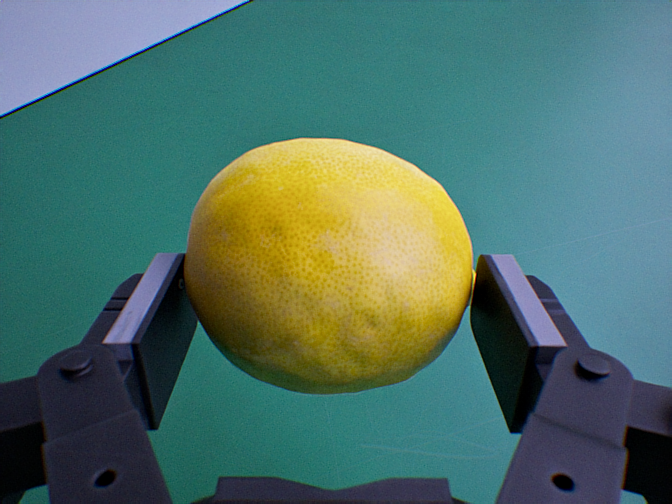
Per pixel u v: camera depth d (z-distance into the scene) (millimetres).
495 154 309
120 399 82
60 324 261
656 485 88
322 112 340
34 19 334
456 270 113
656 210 278
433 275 108
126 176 317
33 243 291
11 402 89
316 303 101
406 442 218
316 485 210
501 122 324
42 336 257
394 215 106
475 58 362
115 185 313
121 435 70
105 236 291
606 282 255
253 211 103
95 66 376
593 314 246
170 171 317
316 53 377
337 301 101
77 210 304
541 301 116
